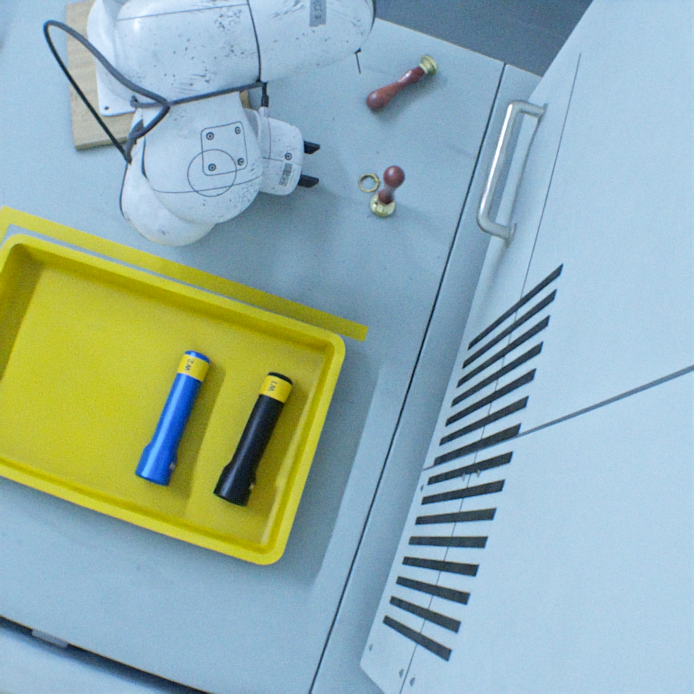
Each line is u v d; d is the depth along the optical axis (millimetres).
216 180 555
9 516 784
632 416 361
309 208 885
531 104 791
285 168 819
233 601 794
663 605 272
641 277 405
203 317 843
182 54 517
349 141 906
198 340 839
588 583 343
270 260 868
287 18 526
